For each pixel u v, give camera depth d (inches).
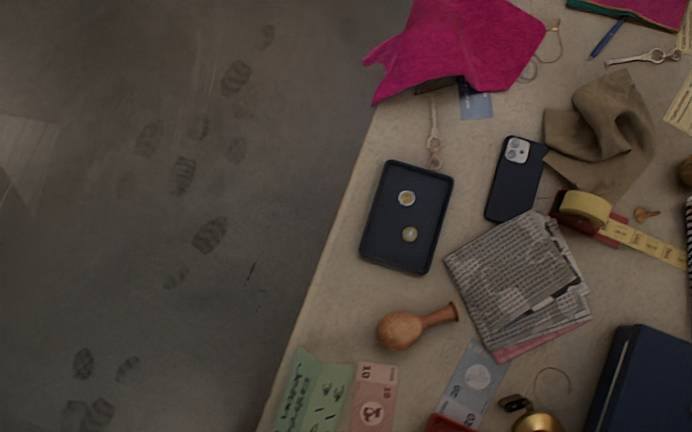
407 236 37.99
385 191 38.53
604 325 37.30
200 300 66.69
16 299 66.89
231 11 71.80
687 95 39.44
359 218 38.44
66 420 64.89
